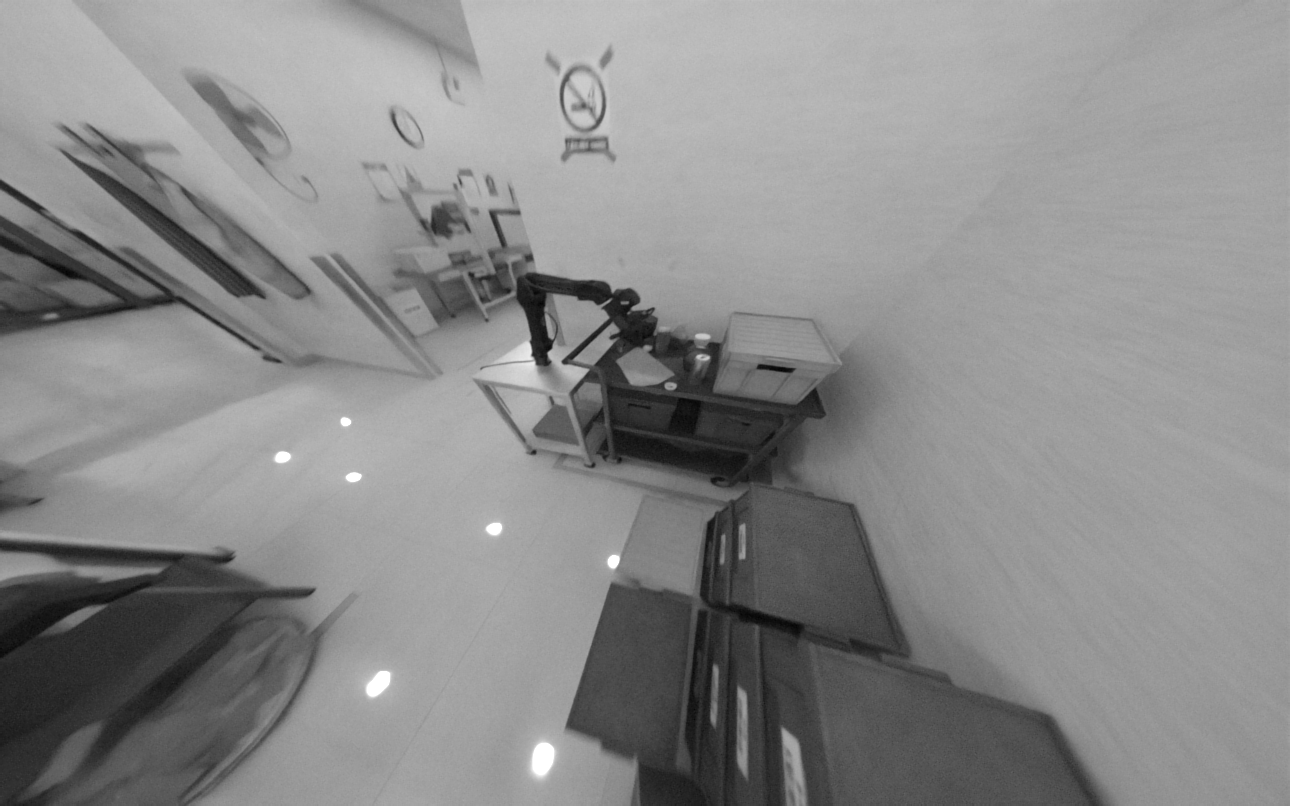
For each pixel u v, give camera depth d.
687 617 0.878
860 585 0.627
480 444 1.727
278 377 2.312
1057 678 0.360
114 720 0.796
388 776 0.739
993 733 0.334
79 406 1.966
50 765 0.657
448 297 3.637
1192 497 0.306
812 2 0.530
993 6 0.491
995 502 0.479
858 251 0.839
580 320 1.352
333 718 0.819
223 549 1.190
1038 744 0.328
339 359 2.427
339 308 1.785
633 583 1.118
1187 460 0.315
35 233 3.082
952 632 0.485
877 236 0.798
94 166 1.313
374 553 1.196
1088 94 0.523
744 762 0.481
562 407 1.614
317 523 1.300
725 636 0.693
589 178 0.856
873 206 0.747
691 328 1.227
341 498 1.408
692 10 0.569
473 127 3.314
